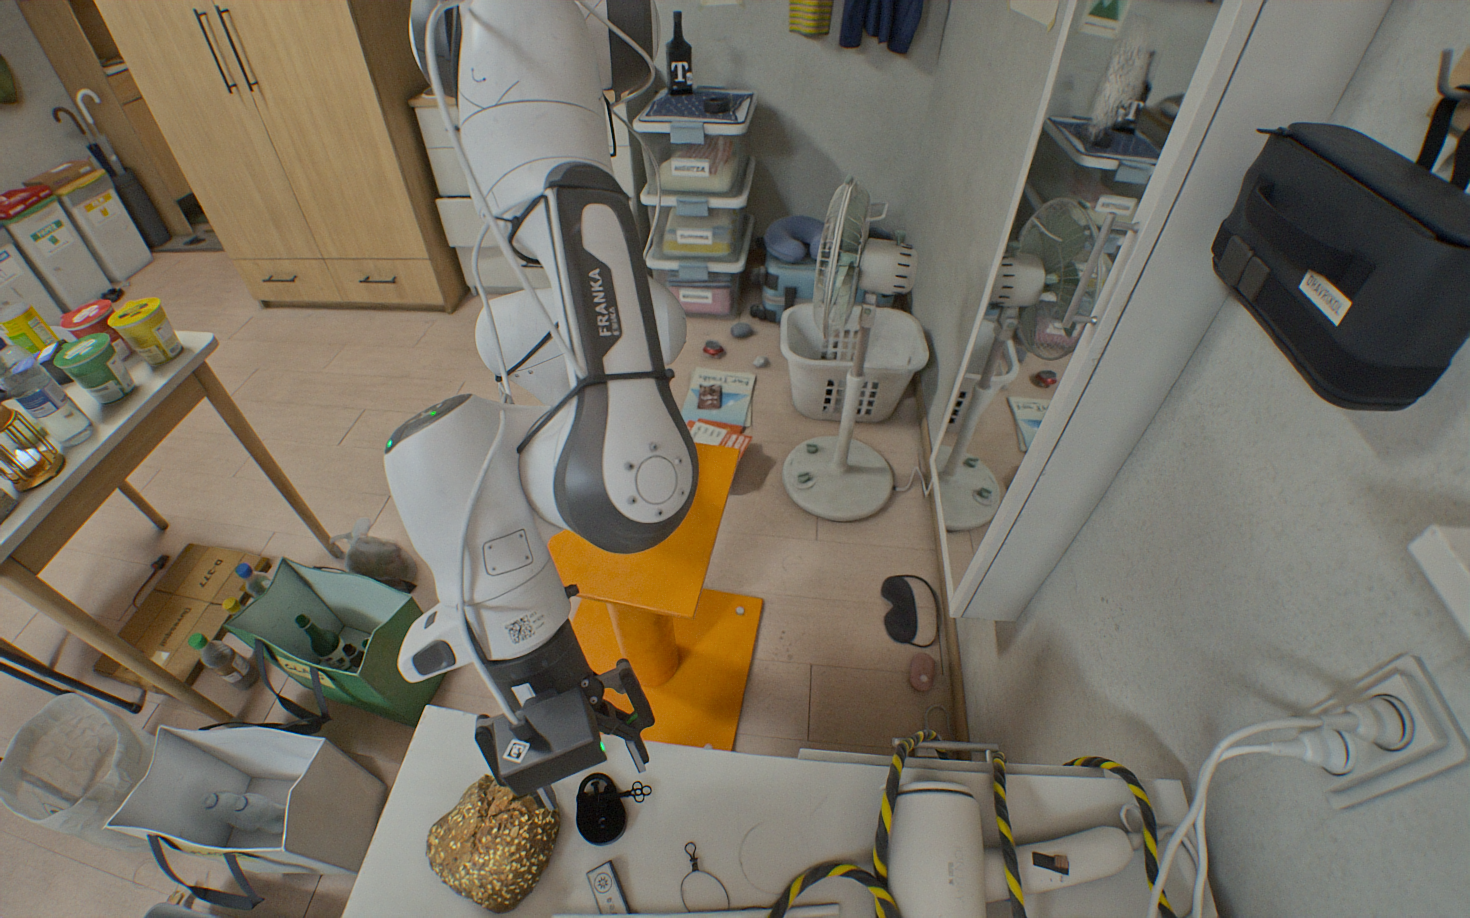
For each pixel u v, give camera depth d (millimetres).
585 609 1487
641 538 386
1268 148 410
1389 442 378
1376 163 345
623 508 367
